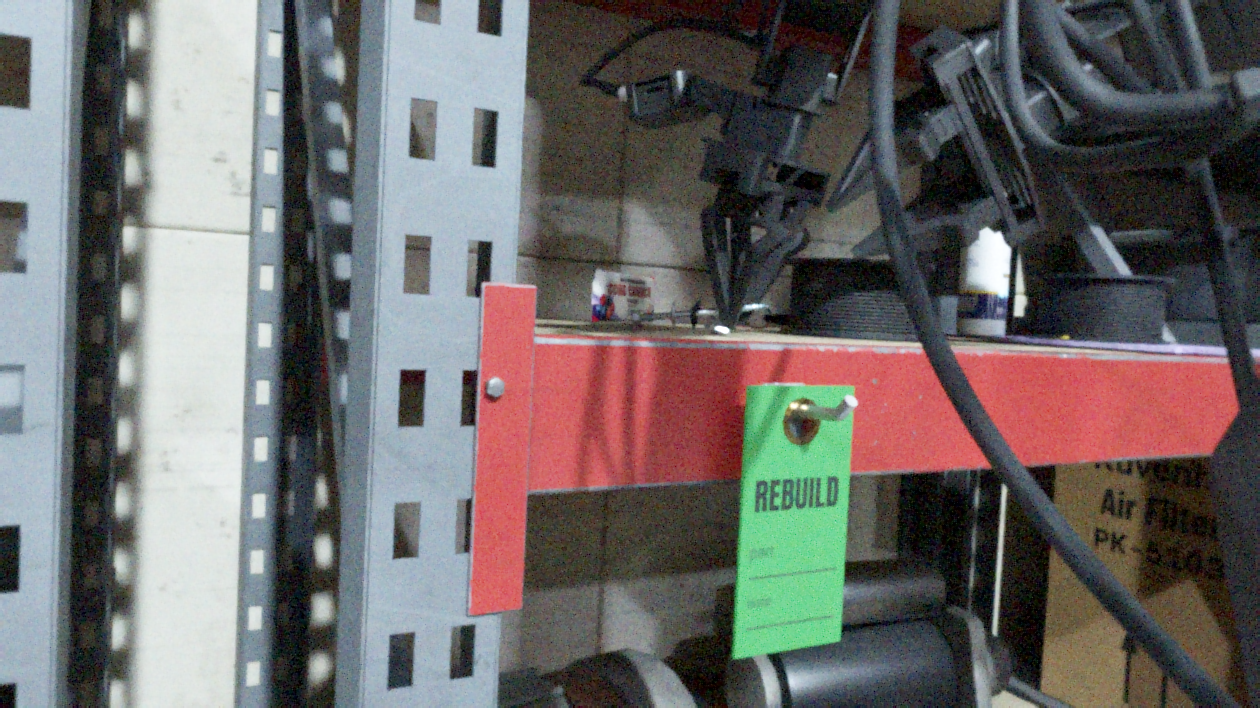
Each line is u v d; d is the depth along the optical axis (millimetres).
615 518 948
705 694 964
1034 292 1241
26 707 280
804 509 402
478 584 346
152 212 728
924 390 456
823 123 1048
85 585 721
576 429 365
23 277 273
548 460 360
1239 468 113
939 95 550
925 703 835
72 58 276
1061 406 508
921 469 459
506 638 897
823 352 424
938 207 603
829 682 800
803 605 405
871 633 851
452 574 344
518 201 347
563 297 904
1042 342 703
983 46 601
